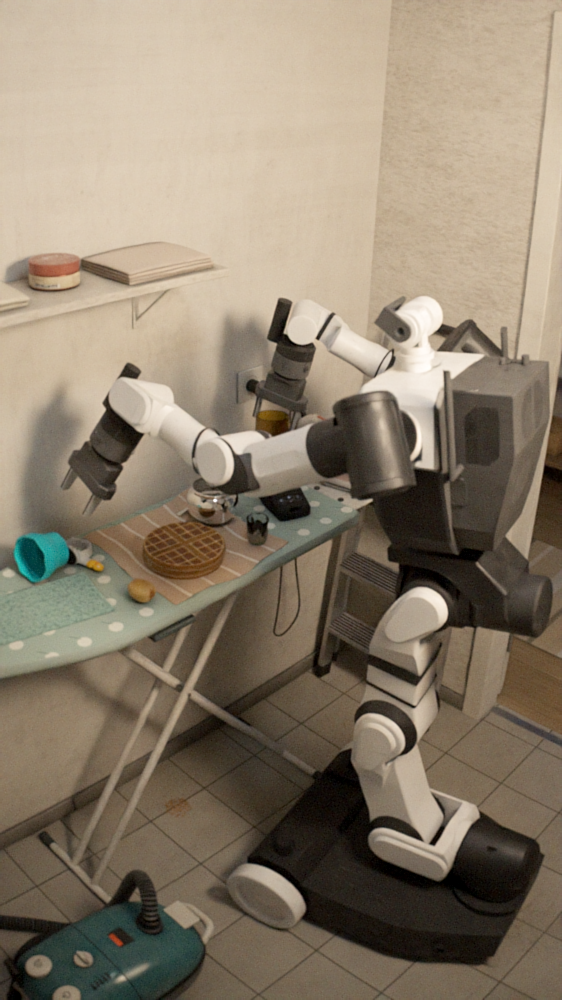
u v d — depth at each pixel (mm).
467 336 1641
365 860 1838
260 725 2491
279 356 1913
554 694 2717
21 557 1658
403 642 1575
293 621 2512
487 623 1516
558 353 2308
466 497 1413
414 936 1648
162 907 1627
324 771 2105
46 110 1544
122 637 1519
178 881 1873
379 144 2363
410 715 1664
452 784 2312
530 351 2192
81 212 1678
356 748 1705
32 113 1521
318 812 1955
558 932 1783
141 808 2101
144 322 1888
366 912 1681
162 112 1767
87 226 1699
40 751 1918
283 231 2162
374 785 1774
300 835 1876
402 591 1568
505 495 1385
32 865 1820
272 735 2455
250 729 2208
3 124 1478
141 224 1809
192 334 2012
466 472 1402
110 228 1747
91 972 1348
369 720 1664
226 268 1773
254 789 2233
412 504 1448
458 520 1433
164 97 1759
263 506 2027
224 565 1780
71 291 1548
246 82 1927
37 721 1893
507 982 1631
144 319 1886
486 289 2255
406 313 1432
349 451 1287
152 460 2012
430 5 2163
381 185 2397
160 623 1586
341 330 1910
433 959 1704
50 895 1738
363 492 1264
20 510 1736
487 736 2516
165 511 1959
